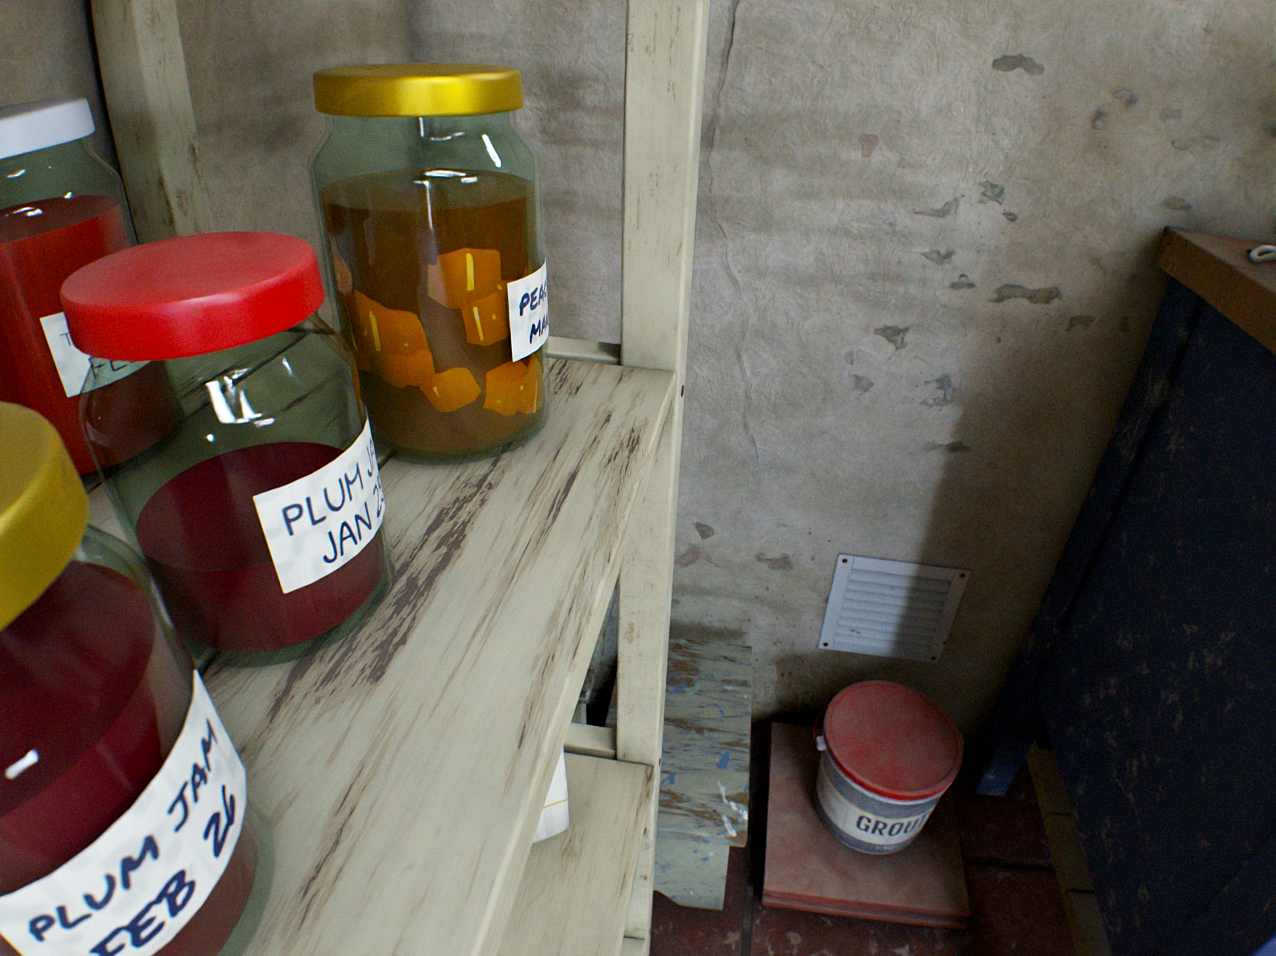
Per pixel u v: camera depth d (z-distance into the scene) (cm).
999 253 77.3
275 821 17.4
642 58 33.5
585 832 56.0
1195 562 66.0
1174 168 70.0
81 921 10.3
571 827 56.3
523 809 18.4
